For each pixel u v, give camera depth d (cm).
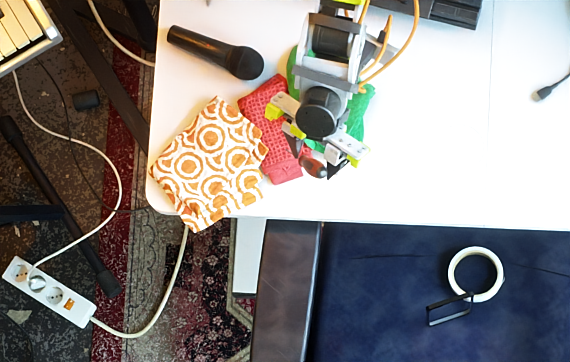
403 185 232.4
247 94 236.2
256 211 233.2
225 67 234.1
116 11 322.7
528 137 232.4
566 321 253.0
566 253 254.8
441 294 254.3
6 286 317.9
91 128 322.2
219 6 238.8
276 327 233.9
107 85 319.9
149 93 322.1
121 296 315.6
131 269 316.4
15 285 313.5
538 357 252.0
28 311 316.8
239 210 233.4
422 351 253.2
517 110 233.2
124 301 315.4
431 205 231.7
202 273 315.3
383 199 232.3
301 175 233.4
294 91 231.9
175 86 237.1
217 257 315.6
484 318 253.2
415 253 255.9
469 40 235.4
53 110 323.3
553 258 254.5
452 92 234.3
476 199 231.4
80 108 320.6
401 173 232.8
